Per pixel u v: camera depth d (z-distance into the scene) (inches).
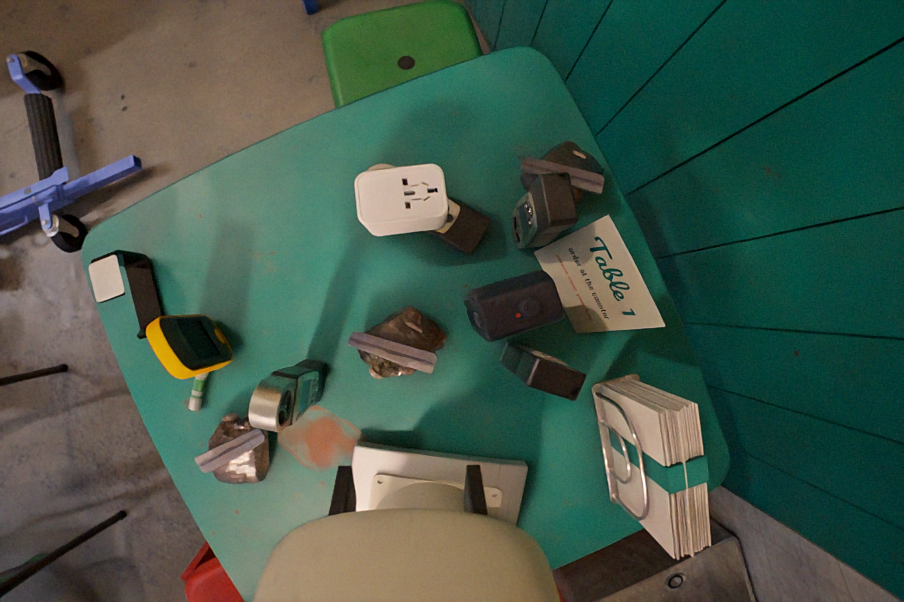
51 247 43.71
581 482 16.71
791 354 20.76
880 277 14.00
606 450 16.62
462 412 16.64
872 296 14.62
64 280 43.68
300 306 16.54
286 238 16.59
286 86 45.12
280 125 44.99
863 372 16.18
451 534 3.44
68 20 44.44
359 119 16.80
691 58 19.18
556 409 16.76
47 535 42.72
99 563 42.86
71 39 44.39
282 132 16.69
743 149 18.80
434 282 16.73
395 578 2.96
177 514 43.45
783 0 13.11
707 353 29.71
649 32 21.11
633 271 12.08
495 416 16.67
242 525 16.22
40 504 42.80
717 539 33.98
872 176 12.89
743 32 15.42
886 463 16.31
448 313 16.72
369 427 16.51
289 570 3.18
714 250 24.56
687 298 29.79
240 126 44.84
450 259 16.77
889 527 17.29
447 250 16.78
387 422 16.54
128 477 43.35
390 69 27.72
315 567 3.12
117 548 43.01
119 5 44.70
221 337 15.91
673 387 16.93
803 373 20.21
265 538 16.23
